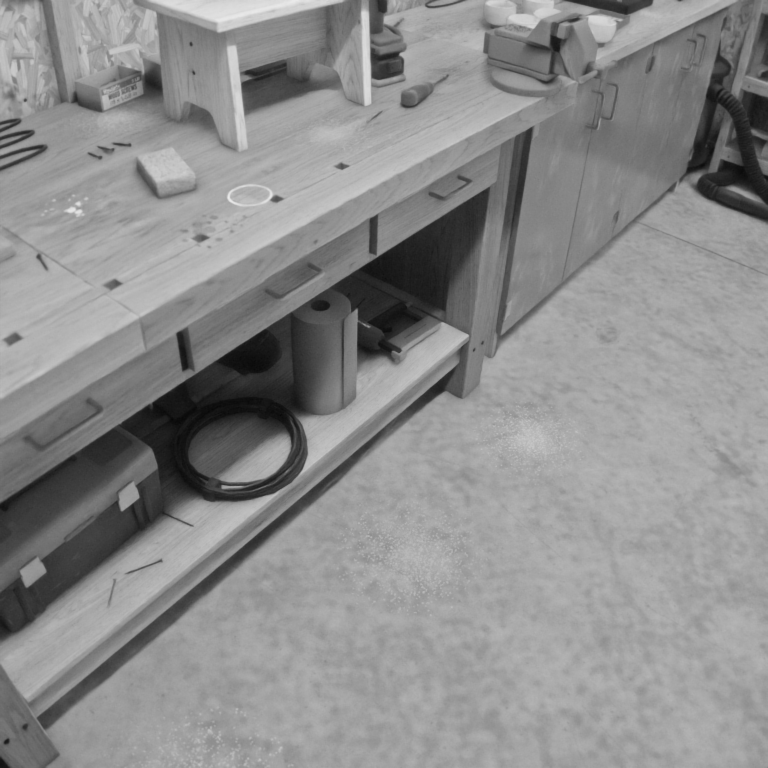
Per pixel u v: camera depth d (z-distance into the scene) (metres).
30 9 1.341
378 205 1.241
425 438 2.057
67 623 1.350
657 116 2.534
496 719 1.470
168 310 0.973
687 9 2.358
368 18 1.367
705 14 2.425
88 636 1.333
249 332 1.263
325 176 1.229
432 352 1.969
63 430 1.031
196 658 1.553
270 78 1.565
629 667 1.556
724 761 1.394
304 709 1.478
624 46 1.999
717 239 2.907
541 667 1.558
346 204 1.172
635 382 2.250
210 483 1.579
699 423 2.123
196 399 1.793
